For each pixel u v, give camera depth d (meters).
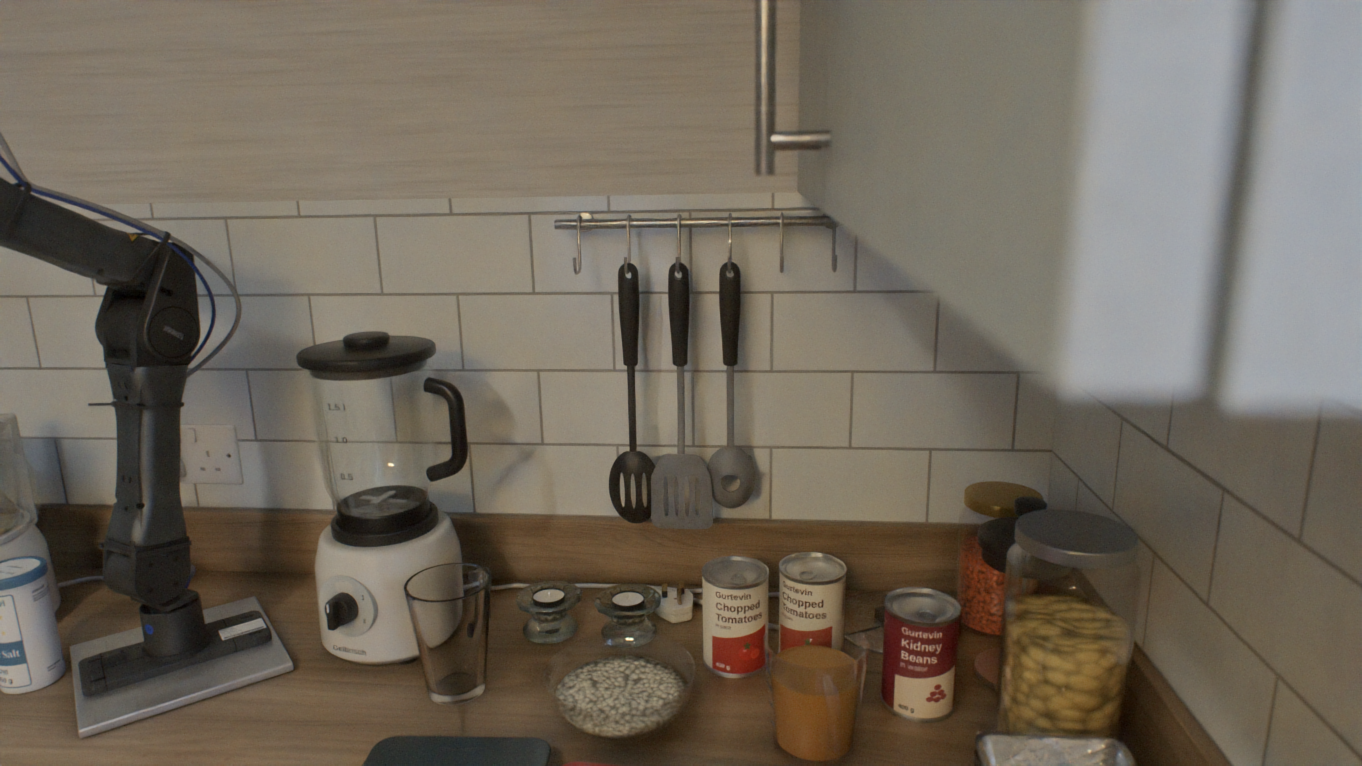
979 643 1.013
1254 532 0.639
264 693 0.943
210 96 1.095
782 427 1.118
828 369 1.094
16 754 0.851
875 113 0.303
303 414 1.182
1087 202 0.108
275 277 1.140
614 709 0.839
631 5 1.019
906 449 1.108
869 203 0.319
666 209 1.067
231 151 1.109
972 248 0.161
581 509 1.174
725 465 1.068
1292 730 0.592
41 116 1.123
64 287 1.174
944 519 1.125
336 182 1.104
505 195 1.086
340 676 0.973
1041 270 0.121
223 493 1.223
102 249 0.864
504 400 1.148
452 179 1.088
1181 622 0.750
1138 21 0.103
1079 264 0.110
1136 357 0.112
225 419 1.196
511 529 1.175
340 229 1.115
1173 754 0.731
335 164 1.099
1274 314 0.107
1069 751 0.724
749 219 1.022
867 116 0.326
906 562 1.128
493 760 0.801
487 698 0.926
